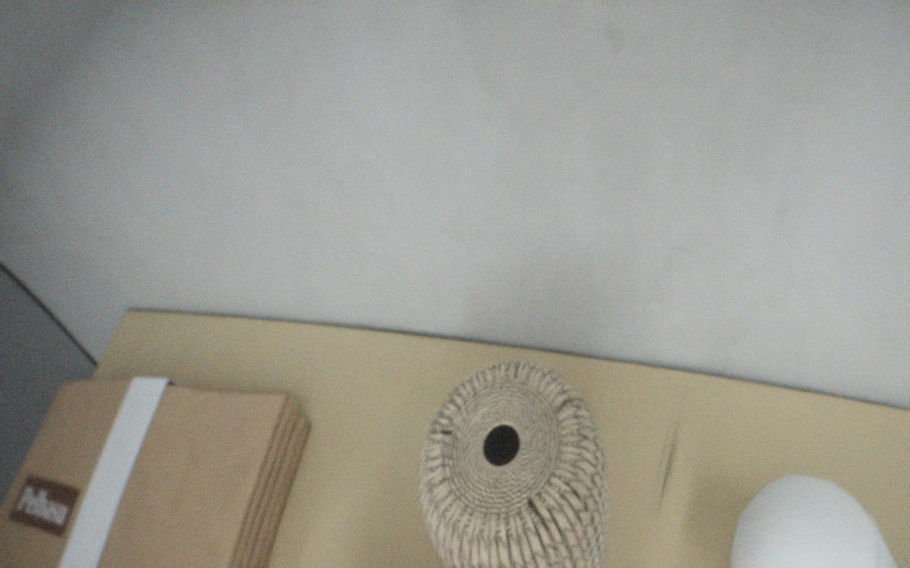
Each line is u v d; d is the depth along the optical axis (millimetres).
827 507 174
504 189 222
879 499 233
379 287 290
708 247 219
